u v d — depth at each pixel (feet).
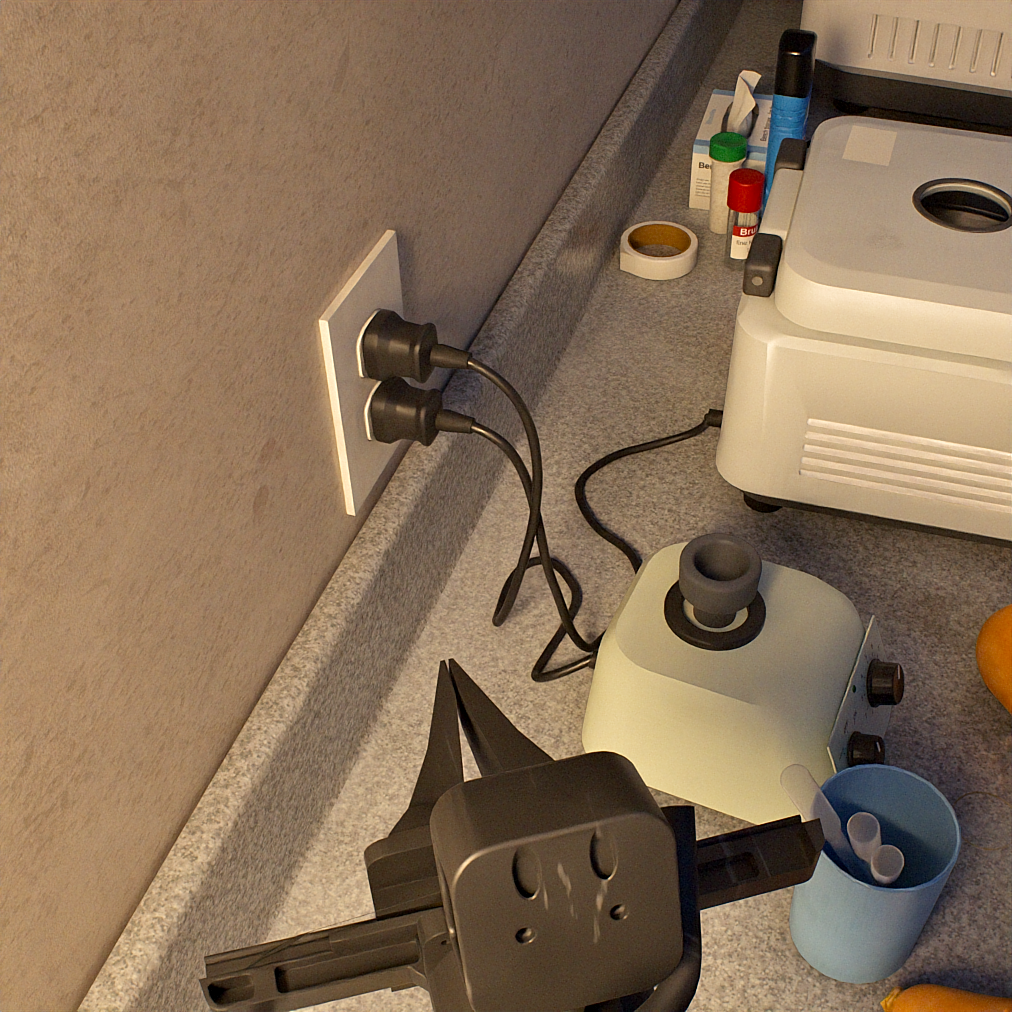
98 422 1.474
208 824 1.884
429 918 1.049
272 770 1.999
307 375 1.997
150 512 1.629
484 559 2.725
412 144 2.202
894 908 1.823
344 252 2.030
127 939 1.750
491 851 0.823
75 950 1.660
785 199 2.673
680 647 2.122
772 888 1.176
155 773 1.783
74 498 1.459
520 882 0.845
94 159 1.356
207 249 1.626
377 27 1.963
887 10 3.786
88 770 1.608
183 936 1.804
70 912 1.630
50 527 1.425
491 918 0.842
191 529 1.743
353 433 2.184
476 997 0.864
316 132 1.845
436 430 2.241
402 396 2.221
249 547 1.927
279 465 1.968
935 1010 1.866
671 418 3.042
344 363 2.085
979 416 2.407
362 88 1.961
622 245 3.482
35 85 1.235
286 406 1.948
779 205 2.656
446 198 2.419
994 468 2.482
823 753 2.066
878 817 2.023
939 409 2.425
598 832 0.840
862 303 2.367
